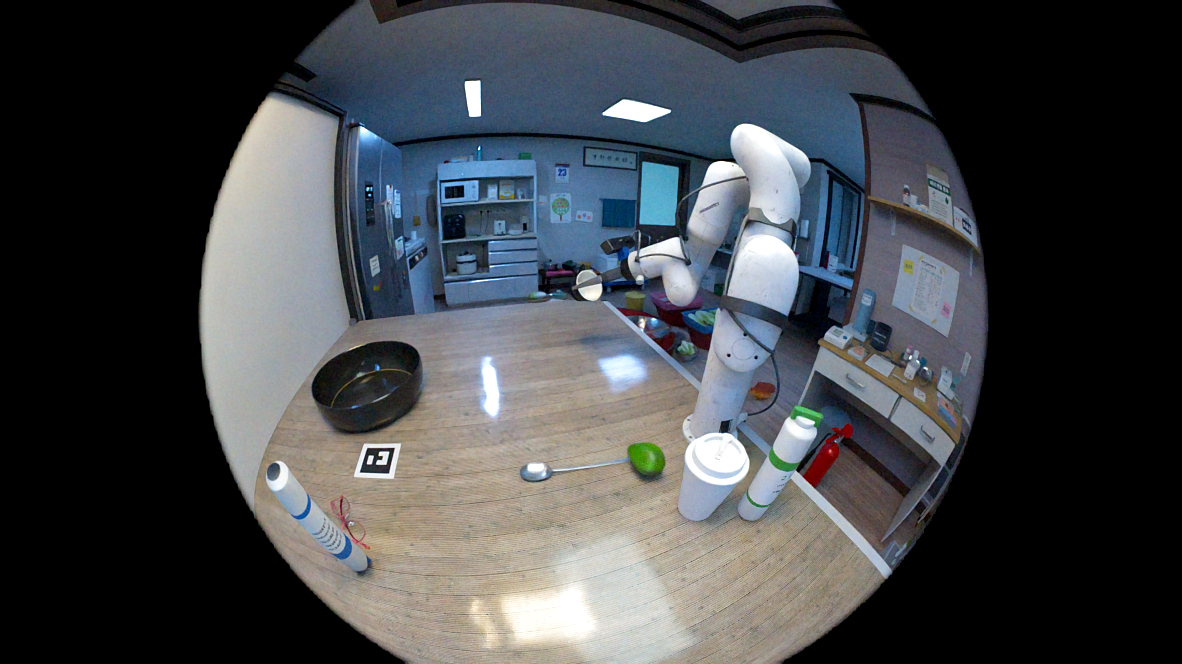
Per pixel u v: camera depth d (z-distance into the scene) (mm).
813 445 1278
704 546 326
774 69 1017
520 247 3448
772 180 338
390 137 2415
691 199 4547
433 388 676
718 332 390
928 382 656
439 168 2797
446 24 717
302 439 392
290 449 346
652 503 414
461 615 197
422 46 854
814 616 121
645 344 958
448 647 130
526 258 3526
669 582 275
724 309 378
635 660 152
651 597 254
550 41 1090
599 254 4242
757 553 292
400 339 912
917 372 737
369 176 1156
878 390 826
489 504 395
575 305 1288
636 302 3193
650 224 4597
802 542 283
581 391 711
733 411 487
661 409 650
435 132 2685
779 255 315
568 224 4014
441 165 2792
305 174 544
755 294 340
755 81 1265
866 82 584
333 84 768
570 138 3539
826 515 315
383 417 497
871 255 1122
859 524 727
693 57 1165
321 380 527
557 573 293
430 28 704
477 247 3648
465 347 892
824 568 212
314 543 182
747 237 391
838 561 209
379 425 499
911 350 885
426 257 2880
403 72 1077
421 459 458
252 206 284
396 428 521
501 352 876
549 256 4092
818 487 1075
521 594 253
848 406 1320
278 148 326
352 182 1000
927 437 487
